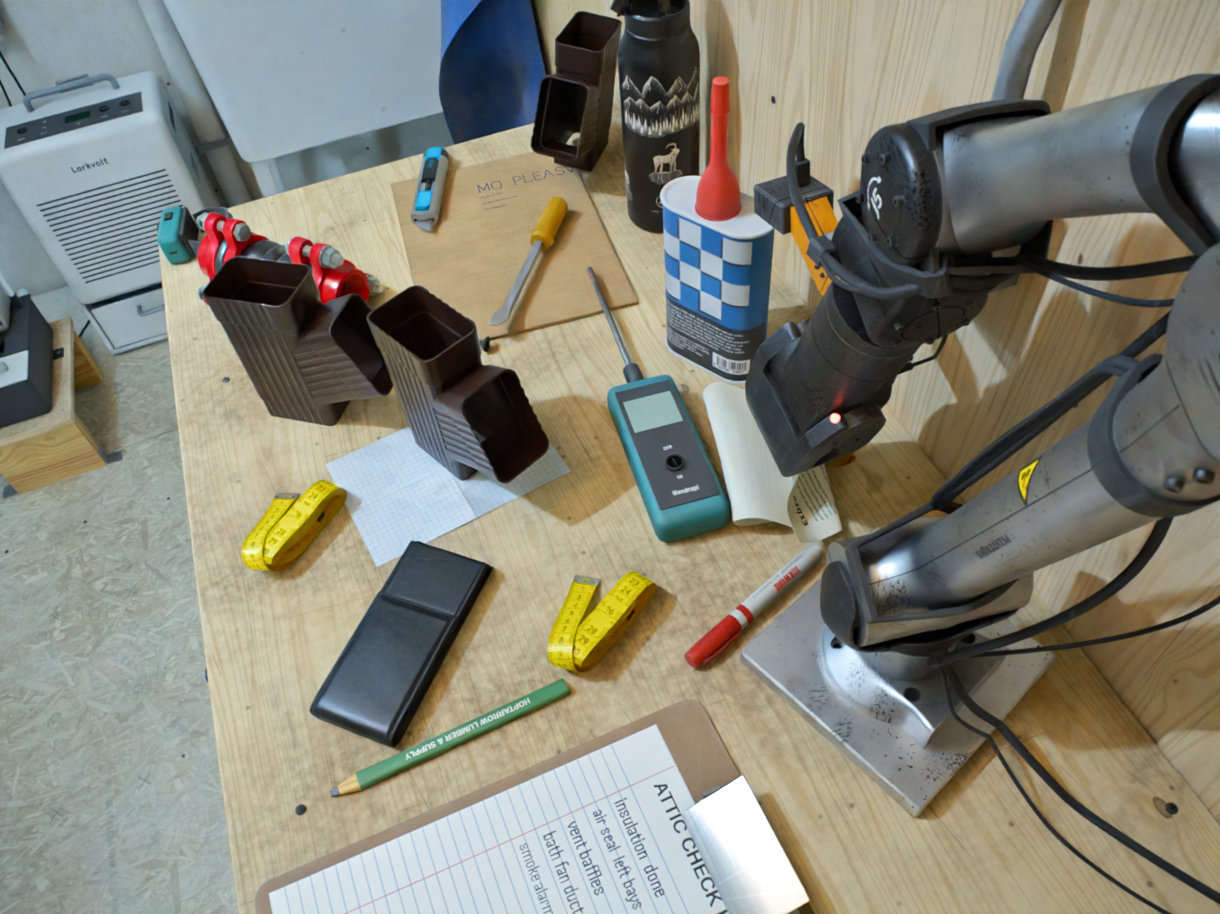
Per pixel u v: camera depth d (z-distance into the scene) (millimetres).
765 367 653
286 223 1054
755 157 910
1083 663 655
